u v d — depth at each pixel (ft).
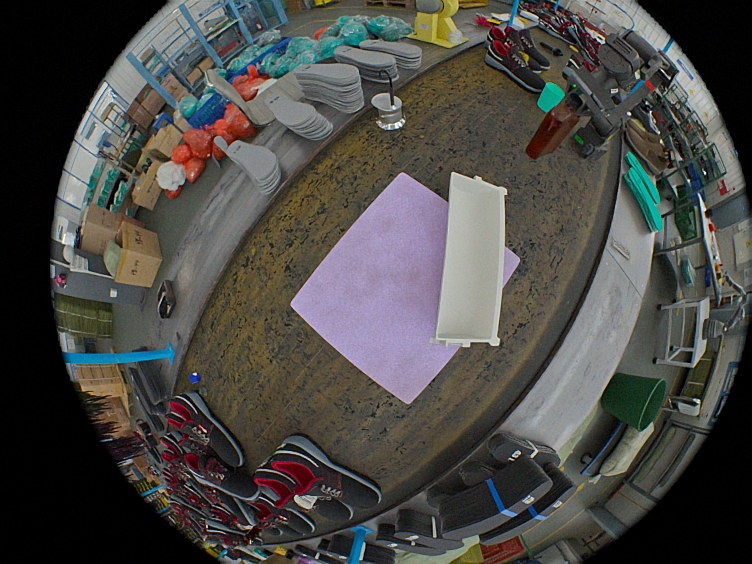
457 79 1.873
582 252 1.491
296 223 1.614
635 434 1.825
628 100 0.825
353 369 1.411
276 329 1.474
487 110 1.769
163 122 6.385
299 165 1.669
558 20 1.939
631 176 1.479
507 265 1.489
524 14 2.543
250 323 1.486
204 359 1.431
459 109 1.773
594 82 0.572
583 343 1.357
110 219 2.481
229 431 1.266
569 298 1.432
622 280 1.423
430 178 1.637
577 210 1.557
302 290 1.509
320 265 1.536
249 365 1.424
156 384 1.217
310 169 1.699
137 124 4.982
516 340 1.402
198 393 1.326
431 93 1.826
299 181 1.683
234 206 1.682
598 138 1.365
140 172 4.211
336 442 1.299
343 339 1.440
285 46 4.840
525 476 0.825
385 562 0.641
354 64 1.687
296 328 1.472
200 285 1.561
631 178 1.474
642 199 1.463
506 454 1.085
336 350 1.438
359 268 1.522
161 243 4.442
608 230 1.494
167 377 1.377
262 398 1.371
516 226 1.548
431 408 1.341
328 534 0.960
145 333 3.897
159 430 1.060
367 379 1.396
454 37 1.923
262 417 1.336
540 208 1.568
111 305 4.194
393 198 1.605
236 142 1.640
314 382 1.397
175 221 4.532
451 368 1.390
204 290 1.550
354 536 0.994
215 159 4.579
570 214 1.552
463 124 1.734
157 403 1.184
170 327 1.492
